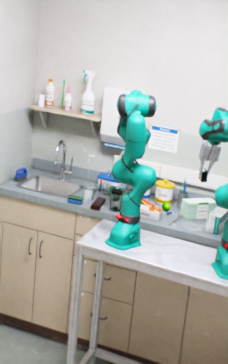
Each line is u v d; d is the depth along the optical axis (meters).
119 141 3.708
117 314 3.438
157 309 3.341
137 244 2.901
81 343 3.629
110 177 3.736
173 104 3.650
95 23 3.723
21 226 3.557
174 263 2.750
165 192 3.575
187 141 3.666
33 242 3.542
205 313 3.243
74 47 3.805
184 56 3.568
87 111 3.729
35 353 3.524
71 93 3.876
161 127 3.703
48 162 4.016
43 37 3.867
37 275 3.579
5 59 3.453
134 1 3.608
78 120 3.897
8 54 3.481
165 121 3.690
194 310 3.262
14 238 3.584
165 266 2.701
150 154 3.768
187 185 3.723
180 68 3.591
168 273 2.691
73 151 3.955
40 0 3.820
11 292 3.672
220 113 2.859
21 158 3.915
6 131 3.619
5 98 3.534
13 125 3.707
